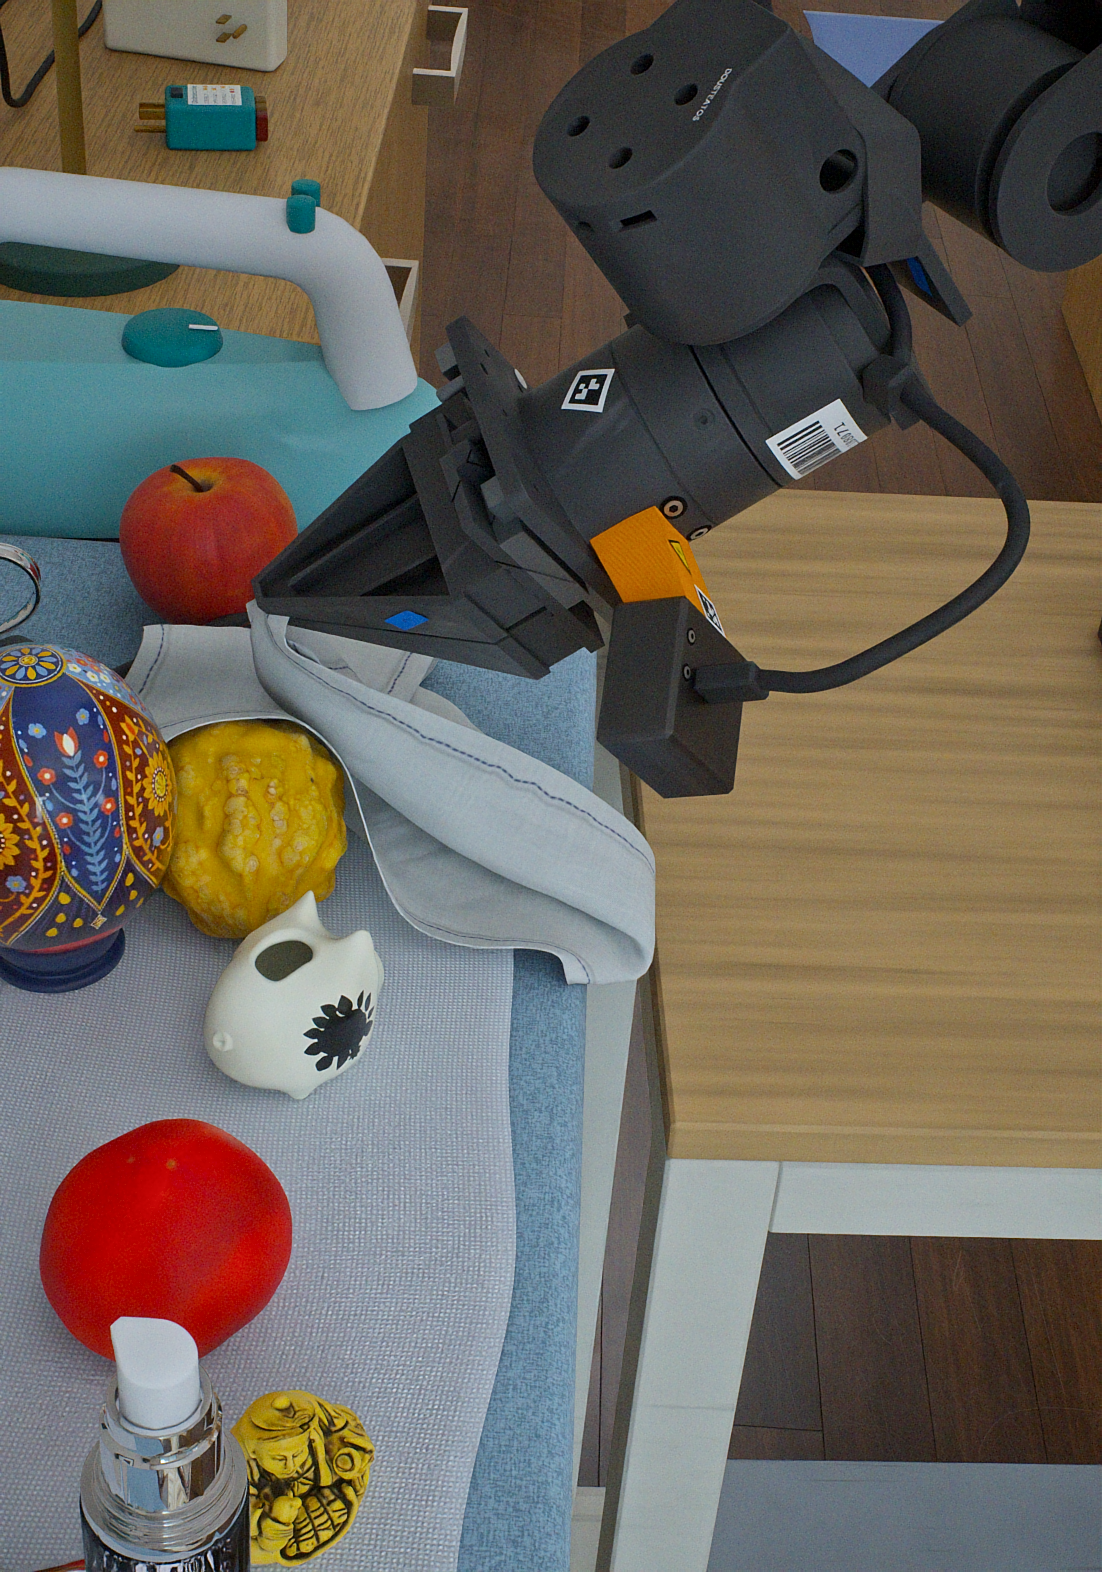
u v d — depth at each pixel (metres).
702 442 0.627
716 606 0.936
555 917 0.742
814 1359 1.718
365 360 0.921
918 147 0.602
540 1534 0.559
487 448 0.620
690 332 0.599
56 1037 0.685
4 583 0.888
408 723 0.722
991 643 0.927
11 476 0.920
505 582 0.640
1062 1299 1.783
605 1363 1.701
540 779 0.743
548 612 0.657
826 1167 0.709
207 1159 0.575
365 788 0.793
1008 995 0.752
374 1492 0.562
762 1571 1.278
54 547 0.912
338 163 1.464
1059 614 0.950
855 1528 1.305
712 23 0.574
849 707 0.883
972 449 0.602
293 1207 0.636
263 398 0.926
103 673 0.660
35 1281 0.609
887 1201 0.719
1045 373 3.126
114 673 0.669
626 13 4.244
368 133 1.510
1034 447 2.946
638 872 0.753
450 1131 0.664
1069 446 2.955
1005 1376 1.718
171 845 0.682
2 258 1.277
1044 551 0.991
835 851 0.808
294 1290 0.612
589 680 0.867
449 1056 0.689
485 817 0.738
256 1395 0.584
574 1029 0.708
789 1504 1.315
